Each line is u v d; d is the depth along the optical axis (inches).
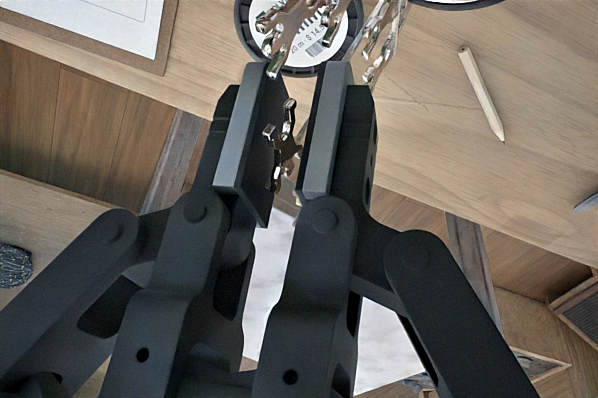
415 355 30.12
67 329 4.16
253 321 28.16
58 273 4.21
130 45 14.30
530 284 82.87
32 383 4.13
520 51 14.02
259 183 4.75
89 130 63.14
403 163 17.41
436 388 3.97
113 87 57.98
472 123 15.96
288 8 3.66
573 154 16.69
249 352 31.16
